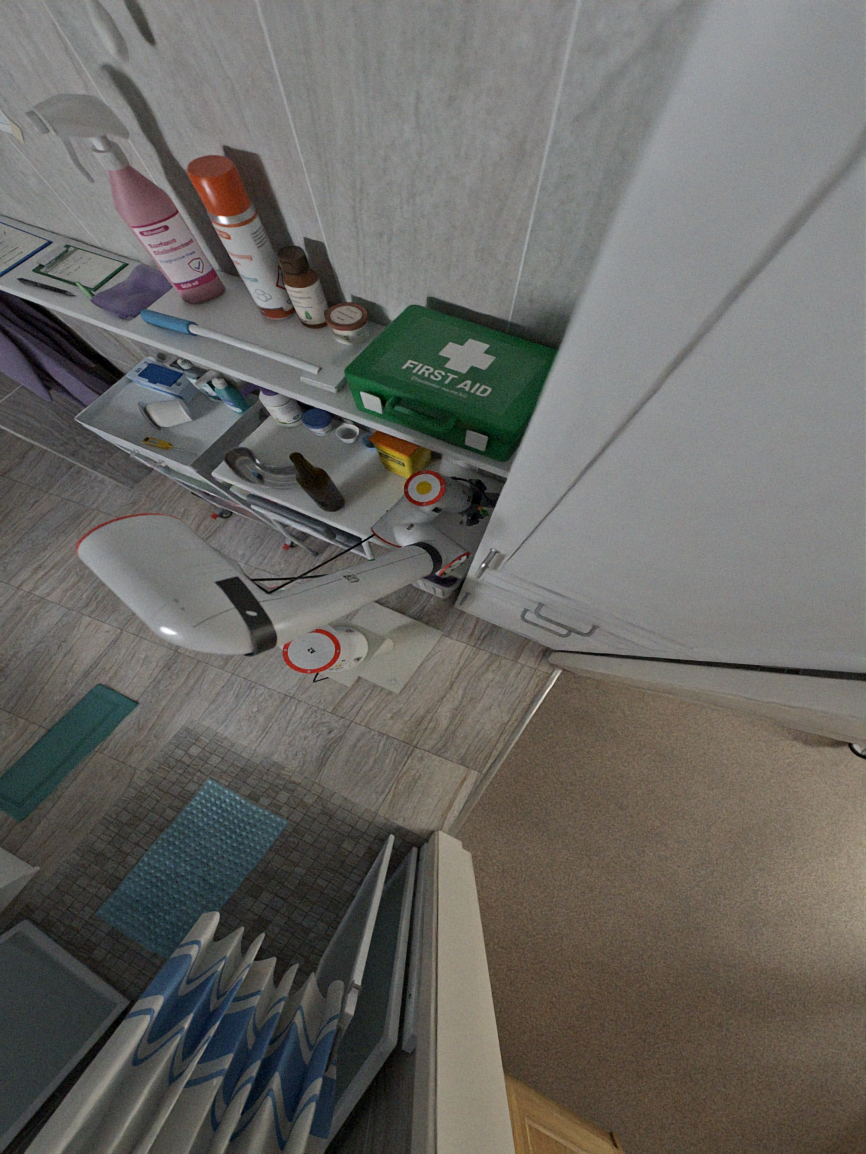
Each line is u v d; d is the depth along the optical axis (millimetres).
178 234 580
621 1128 1276
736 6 91
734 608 443
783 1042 1333
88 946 1435
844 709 456
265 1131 598
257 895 1475
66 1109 534
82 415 1124
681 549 363
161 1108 598
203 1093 618
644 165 123
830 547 270
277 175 490
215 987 783
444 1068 681
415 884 1367
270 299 627
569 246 428
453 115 363
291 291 592
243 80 408
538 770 1587
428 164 410
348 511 1016
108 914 1459
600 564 488
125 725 1657
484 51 317
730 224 127
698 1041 1337
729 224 128
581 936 1426
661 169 122
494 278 500
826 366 161
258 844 1519
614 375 203
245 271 581
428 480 652
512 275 486
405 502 682
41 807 1570
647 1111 1287
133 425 1138
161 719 1662
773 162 111
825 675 521
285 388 627
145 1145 527
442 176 415
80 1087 560
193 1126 574
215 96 433
